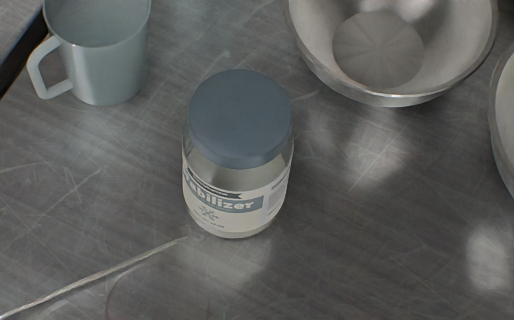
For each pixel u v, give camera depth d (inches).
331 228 37.95
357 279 37.12
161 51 40.93
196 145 33.01
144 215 37.70
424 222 38.31
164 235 37.40
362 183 38.87
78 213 37.57
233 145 32.50
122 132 39.19
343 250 37.59
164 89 40.15
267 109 33.16
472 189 39.06
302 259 37.33
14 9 41.40
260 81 33.62
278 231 37.76
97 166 38.47
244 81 33.58
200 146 32.77
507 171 35.11
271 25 41.83
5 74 41.02
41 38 58.59
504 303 37.05
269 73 40.79
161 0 42.04
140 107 39.73
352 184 38.82
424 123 40.22
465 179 39.23
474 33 40.30
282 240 37.61
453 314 36.74
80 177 38.22
